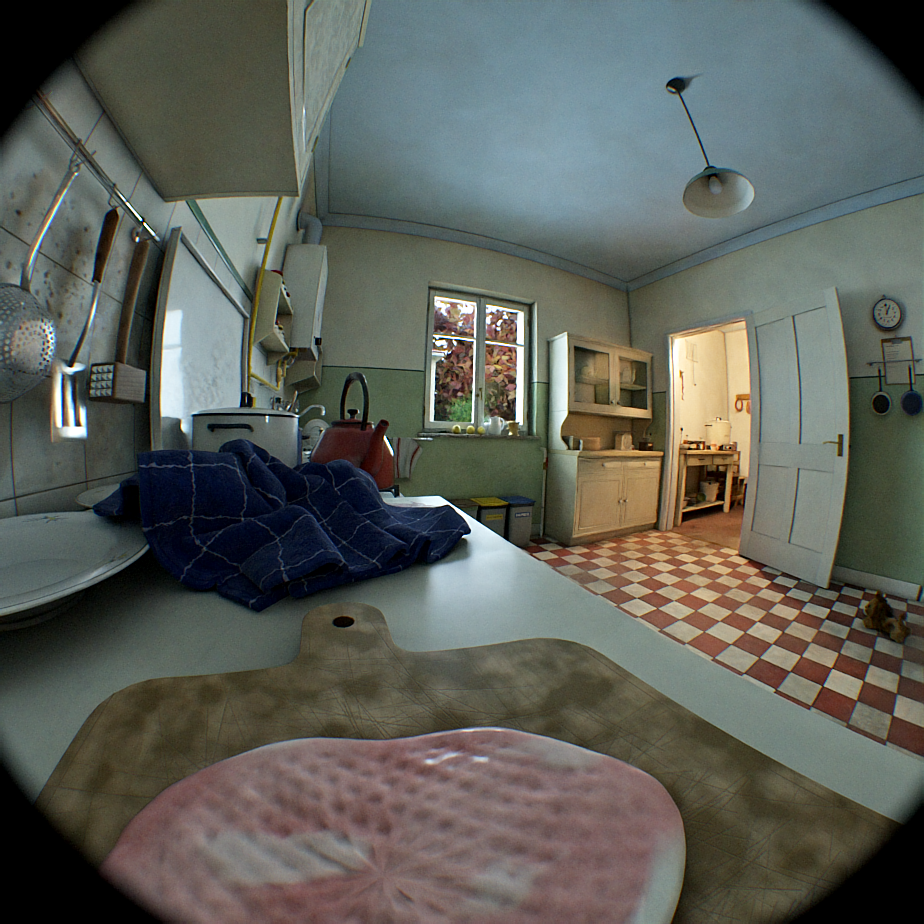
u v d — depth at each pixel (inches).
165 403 18.31
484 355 119.27
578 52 32.33
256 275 42.33
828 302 53.16
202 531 7.82
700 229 83.50
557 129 54.89
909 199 24.70
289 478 11.33
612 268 124.62
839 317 50.71
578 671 4.57
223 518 8.31
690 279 106.52
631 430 141.97
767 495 80.42
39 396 7.33
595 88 40.68
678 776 2.21
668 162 58.09
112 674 2.96
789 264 67.47
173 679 3.03
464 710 3.76
